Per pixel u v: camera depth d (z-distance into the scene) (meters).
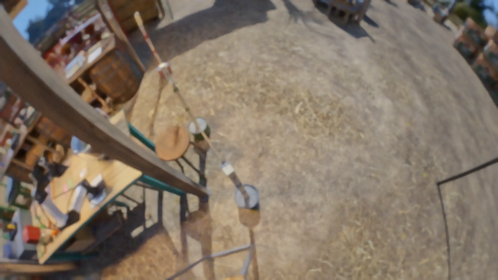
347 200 1.585
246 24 2.895
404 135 1.893
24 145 1.855
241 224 1.508
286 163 1.746
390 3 4.782
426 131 1.931
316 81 2.215
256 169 1.721
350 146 1.823
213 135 1.874
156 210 1.532
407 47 2.940
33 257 0.506
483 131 2.011
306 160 1.758
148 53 2.632
